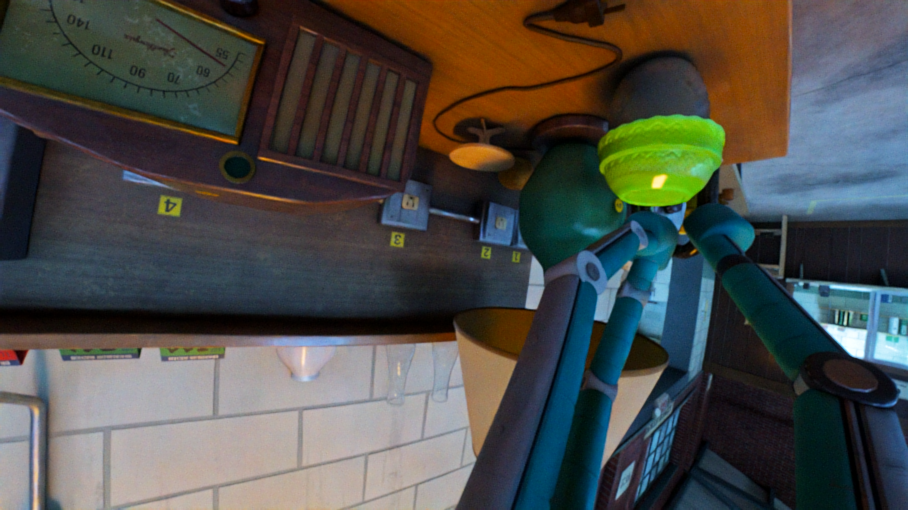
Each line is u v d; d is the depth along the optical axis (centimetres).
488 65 28.0
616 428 26.8
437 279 60.4
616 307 11.8
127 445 42.9
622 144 21.8
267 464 58.3
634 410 27.0
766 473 440.2
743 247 9.7
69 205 26.8
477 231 63.6
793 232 299.5
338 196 23.1
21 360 25.2
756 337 319.4
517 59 26.3
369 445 74.1
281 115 19.5
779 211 273.9
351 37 22.3
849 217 247.5
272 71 18.8
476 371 32.2
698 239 10.6
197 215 35.3
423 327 55.4
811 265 281.4
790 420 428.1
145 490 44.2
